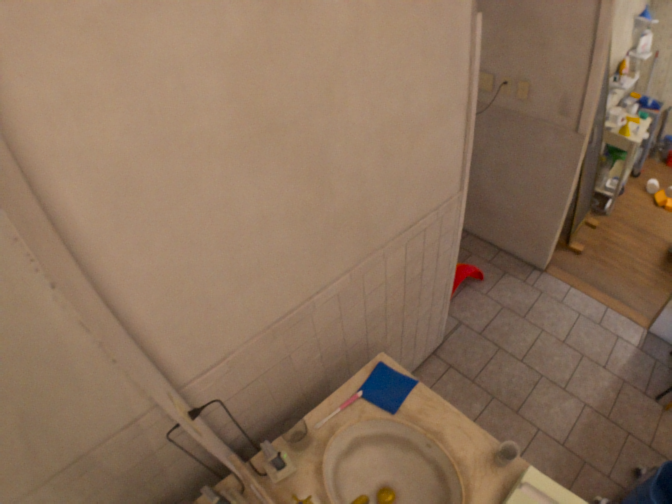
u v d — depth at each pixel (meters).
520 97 1.956
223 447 0.949
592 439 1.549
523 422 1.703
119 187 0.550
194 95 0.565
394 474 1.027
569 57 1.590
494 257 2.657
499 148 2.273
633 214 2.885
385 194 1.074
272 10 0.574
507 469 0.845
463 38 0.973
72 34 0.383
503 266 2.576
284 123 0.721
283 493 0.870
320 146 0.818
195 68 0.541
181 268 0.714
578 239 2.707
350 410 1.043
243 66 0.598
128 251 0.614
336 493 0.949
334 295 1.123
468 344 2.122
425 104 1.002
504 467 0.851
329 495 0.859
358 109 0.839
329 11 0.650
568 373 1.864
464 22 0.940
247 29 0.564
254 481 0.823
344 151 0.877
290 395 1.224
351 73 0.770
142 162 0.559
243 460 1.229
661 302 2.105
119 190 0.552
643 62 3.550
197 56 0.533
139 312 0.686
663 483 1.148
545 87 1.801
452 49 0.964
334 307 1.151
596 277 2.376
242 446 1.173
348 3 0.667
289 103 0.705
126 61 0.459
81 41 0.398
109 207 0.552
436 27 0.874
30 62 0.361
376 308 1.346
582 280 2.374
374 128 0.908
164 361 0.787
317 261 1.004
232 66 0.584
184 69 0.530
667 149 3.613
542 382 1.854
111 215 0.561
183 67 0.527
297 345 1.110
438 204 1.327
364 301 1.265
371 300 1.292
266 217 0.810
